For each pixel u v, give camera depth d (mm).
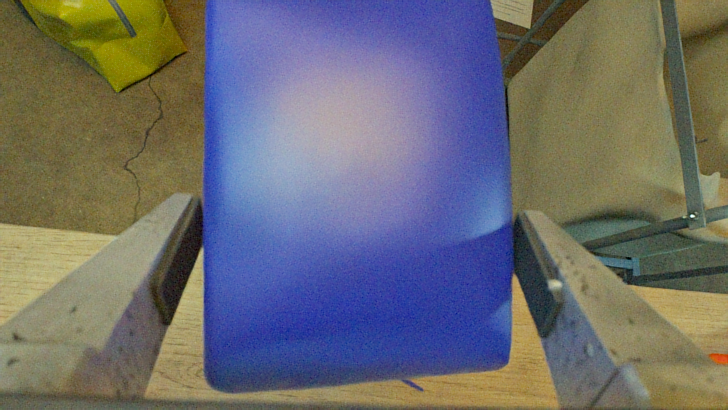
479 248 114
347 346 111
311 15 113
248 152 104
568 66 1047
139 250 100
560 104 1053
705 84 1161
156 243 102
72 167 1204
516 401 442
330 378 116
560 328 102
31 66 1251
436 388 431
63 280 90
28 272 394
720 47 1119
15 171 1175
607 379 83
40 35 1277
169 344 400
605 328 89
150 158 1247
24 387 66
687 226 674
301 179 103
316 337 108
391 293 108
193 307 411
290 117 105
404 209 107
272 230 103
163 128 1274
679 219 683
